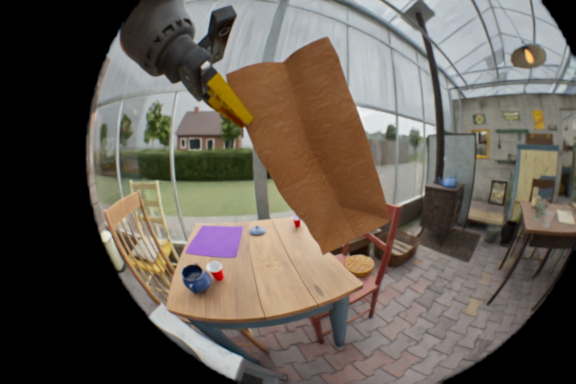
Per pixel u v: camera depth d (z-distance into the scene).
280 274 0.395
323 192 0.252
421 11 1.585
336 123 0.218
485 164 2.512
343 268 0.457
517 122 1.756
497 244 1.019
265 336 0.387
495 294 0.345
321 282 0.381
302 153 0.227
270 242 0.585
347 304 0.385
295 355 0.282
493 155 2.339
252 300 0.251
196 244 0.404
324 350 0.356
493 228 1.223
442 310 0.538
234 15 0.107
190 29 0.090
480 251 1.059
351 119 0.220
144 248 0.259
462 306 0.485
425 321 0.494
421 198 2.387
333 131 0.221
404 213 2.123
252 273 0.367
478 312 0.333
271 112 0.195
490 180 2.379
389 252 0.619
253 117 0.186
